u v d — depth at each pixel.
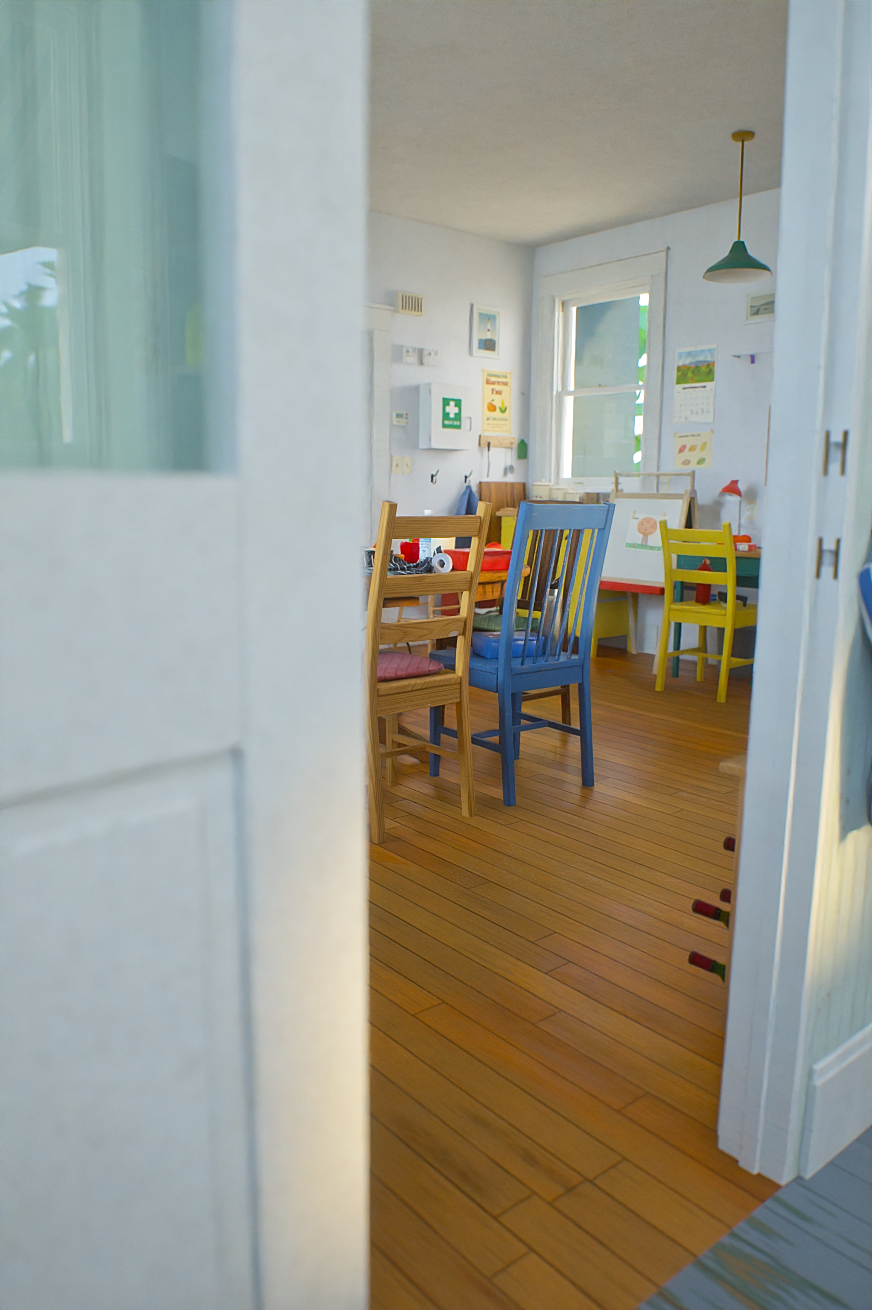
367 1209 1.369
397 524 2.680
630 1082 1.681
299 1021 0.710
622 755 3.814
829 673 1.287
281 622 0.652
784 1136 1.407
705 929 2.285
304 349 0.638
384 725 3.669
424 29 3.483
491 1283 1.237
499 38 3.547
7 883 0.539
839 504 1.253
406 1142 1.518
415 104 4.190
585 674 3.365
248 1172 0.708
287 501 0.644
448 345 6.353
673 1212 1.365
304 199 0.622
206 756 0.636
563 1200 1.391
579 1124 1.565
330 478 0.669
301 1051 0.715
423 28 3.475
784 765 1.341
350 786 0.720
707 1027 1.858
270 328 0.616
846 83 1.182
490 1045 1.795
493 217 5.955
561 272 6.494
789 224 1.265
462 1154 1.491
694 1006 1.936
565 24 3.426
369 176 5.187
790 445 1.299
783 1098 1.403
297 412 0.640
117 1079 0.608
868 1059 1.506
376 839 2.830
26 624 0.521
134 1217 0.630
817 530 1.281
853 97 1.177
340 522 0.681
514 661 3.275
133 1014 0.611
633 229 6.036
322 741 0.693
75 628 0.543
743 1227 1.334
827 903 1.366
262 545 0.633
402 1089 1.657
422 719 4.385
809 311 1.244
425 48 3.639
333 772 0.705
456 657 3.034
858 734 1.354
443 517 2.762
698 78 3.859
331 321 0.652
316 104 0.619
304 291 0.632
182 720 0.603
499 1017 1.893
